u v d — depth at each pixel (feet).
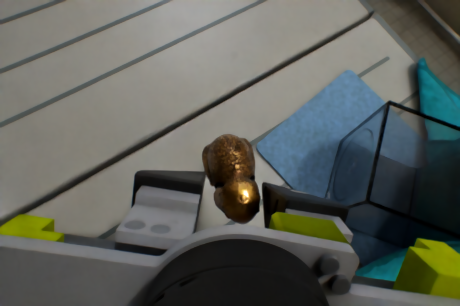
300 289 0.218
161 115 0.870
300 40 1.010
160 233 0.299
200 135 0.866
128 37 0.937
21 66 0.867
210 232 0.267
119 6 0.968
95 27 0.934
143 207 0.342
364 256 0.805
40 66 0.874
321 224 0.315
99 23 0.940
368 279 0.372
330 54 1.006
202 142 0.860
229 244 0.252
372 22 1.070
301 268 0.252
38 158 0.794
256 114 0.906
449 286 0.303
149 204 0.348
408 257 0.344
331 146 0.892
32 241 0.269
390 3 3.635
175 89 0.901
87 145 0.819
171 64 0.925
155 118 0.866
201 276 0.218
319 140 0.894
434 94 0.940
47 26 0.916
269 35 1.001
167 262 0.266
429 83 0.955
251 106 0.913
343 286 0.271
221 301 0.189
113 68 0.899
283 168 0.854
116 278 0.269
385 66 1.018
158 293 0.230
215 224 0.795
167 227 0.312
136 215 0.322
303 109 0.920
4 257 0.259
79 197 0.776
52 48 0.893
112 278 0.268
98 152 0.817
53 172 0.787
